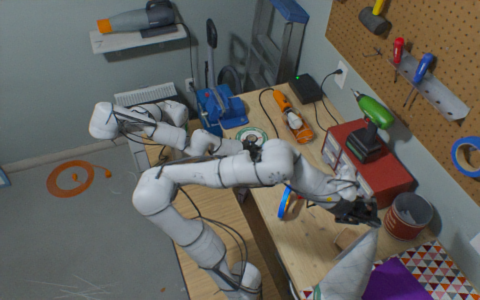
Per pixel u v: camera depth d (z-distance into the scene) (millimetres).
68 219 2433
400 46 1193
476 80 1045
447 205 1307
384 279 1287
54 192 2554
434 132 1238
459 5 1035
